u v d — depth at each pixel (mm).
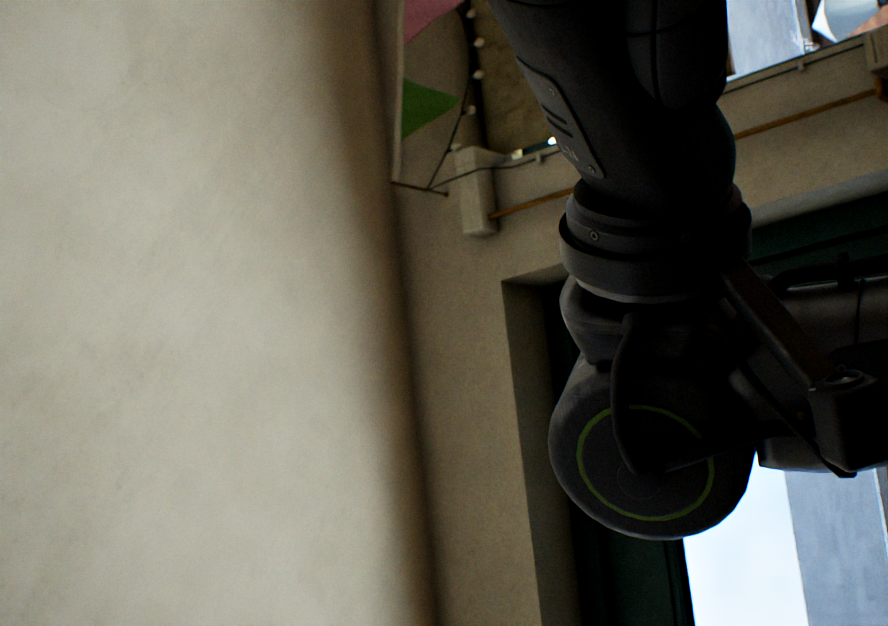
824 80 2024
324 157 2426
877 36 1947
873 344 448
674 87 406
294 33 2436
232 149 2253
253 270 2229
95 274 1982
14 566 1779
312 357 2291
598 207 460
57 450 1867
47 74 1994
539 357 2413
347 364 2354
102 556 1886
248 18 2352
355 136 2505
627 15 393
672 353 463
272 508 2148
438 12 2406
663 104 414
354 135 2503
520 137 2428
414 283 2497
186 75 2209
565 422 483
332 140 2452
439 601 2389
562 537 2348
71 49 2038
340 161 2457
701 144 427
